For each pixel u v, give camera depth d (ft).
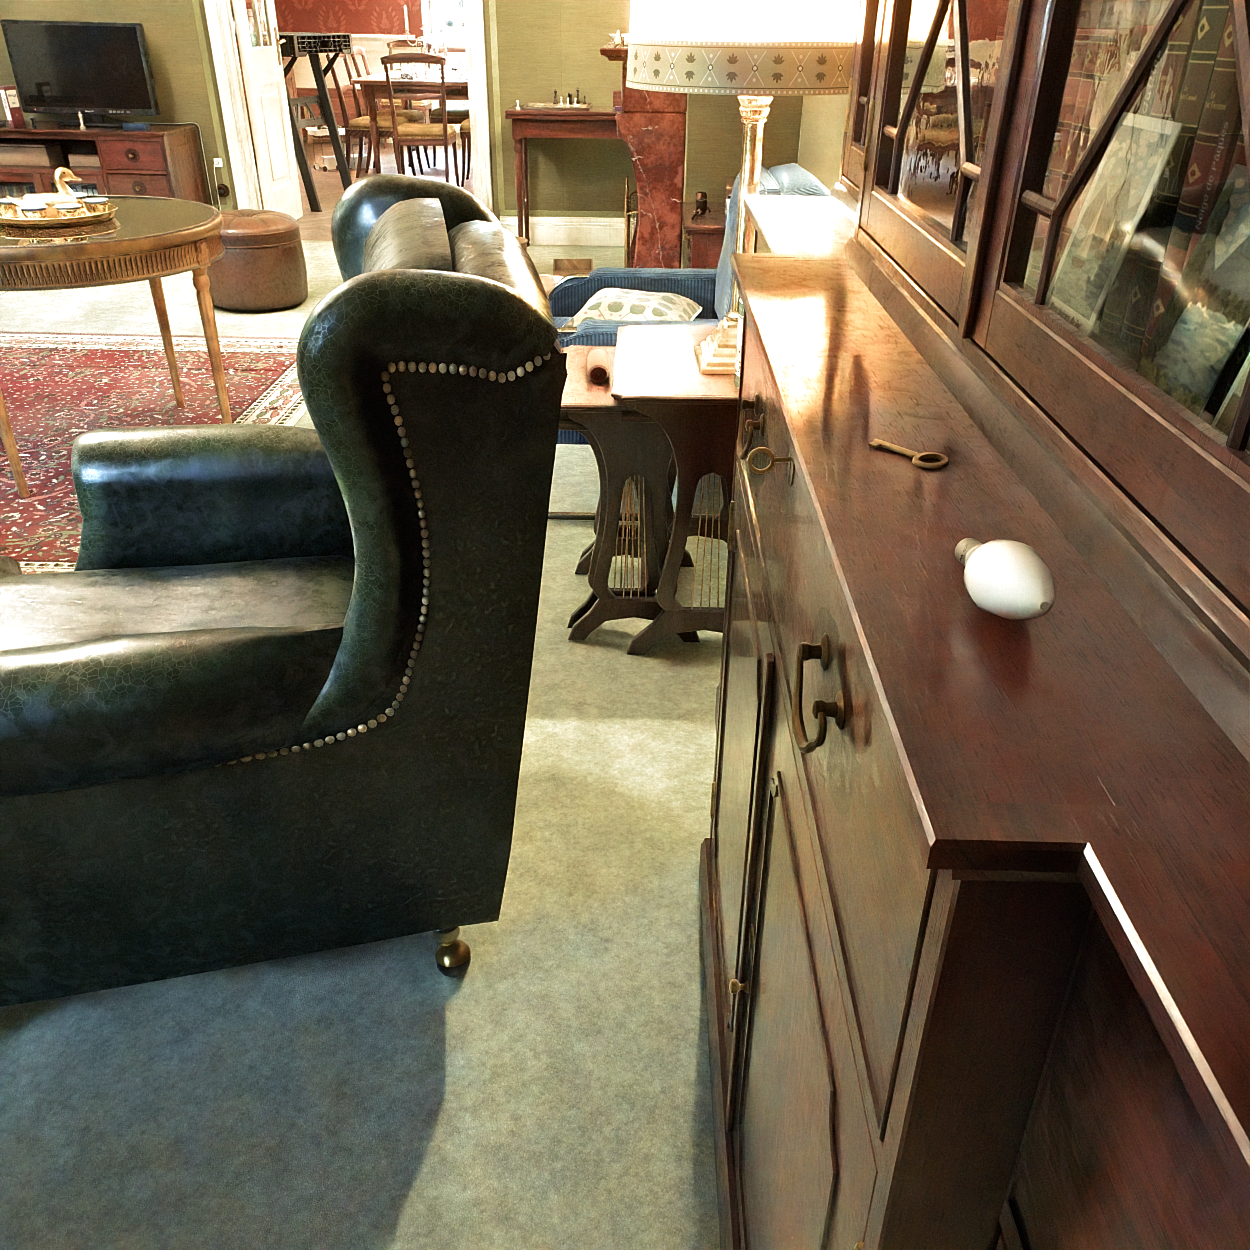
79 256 8.916
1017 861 1.176
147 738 3.615
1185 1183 1.068
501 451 3.619
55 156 19.724
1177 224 2.309
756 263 3.907
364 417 3.347
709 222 11.340
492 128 20.136
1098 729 1.358
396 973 5.050
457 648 4.001
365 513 3.570
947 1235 1.616
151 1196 4.107
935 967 1.352
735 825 4.080
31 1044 4.702
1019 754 1.310
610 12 19.168
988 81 3.647
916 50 3.606
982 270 2.460
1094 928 1.280
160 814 4.007
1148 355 2.232
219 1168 4.204
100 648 3.668
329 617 5.026
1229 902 1.095
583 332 8.677
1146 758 1.306
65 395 12.467
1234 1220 0.983
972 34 3.580
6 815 3.868
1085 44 2.853
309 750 4.058
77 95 19.316
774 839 2.940
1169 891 1.106
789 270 3.803
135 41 18.871
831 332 3.061
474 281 3.325
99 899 4.111
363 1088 4.514
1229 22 2.131
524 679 4.128
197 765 3.789
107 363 13.603
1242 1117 0.881
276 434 5.617
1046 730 1.355
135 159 19.033
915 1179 1.552
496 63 19.599
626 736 6.723
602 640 7.756
